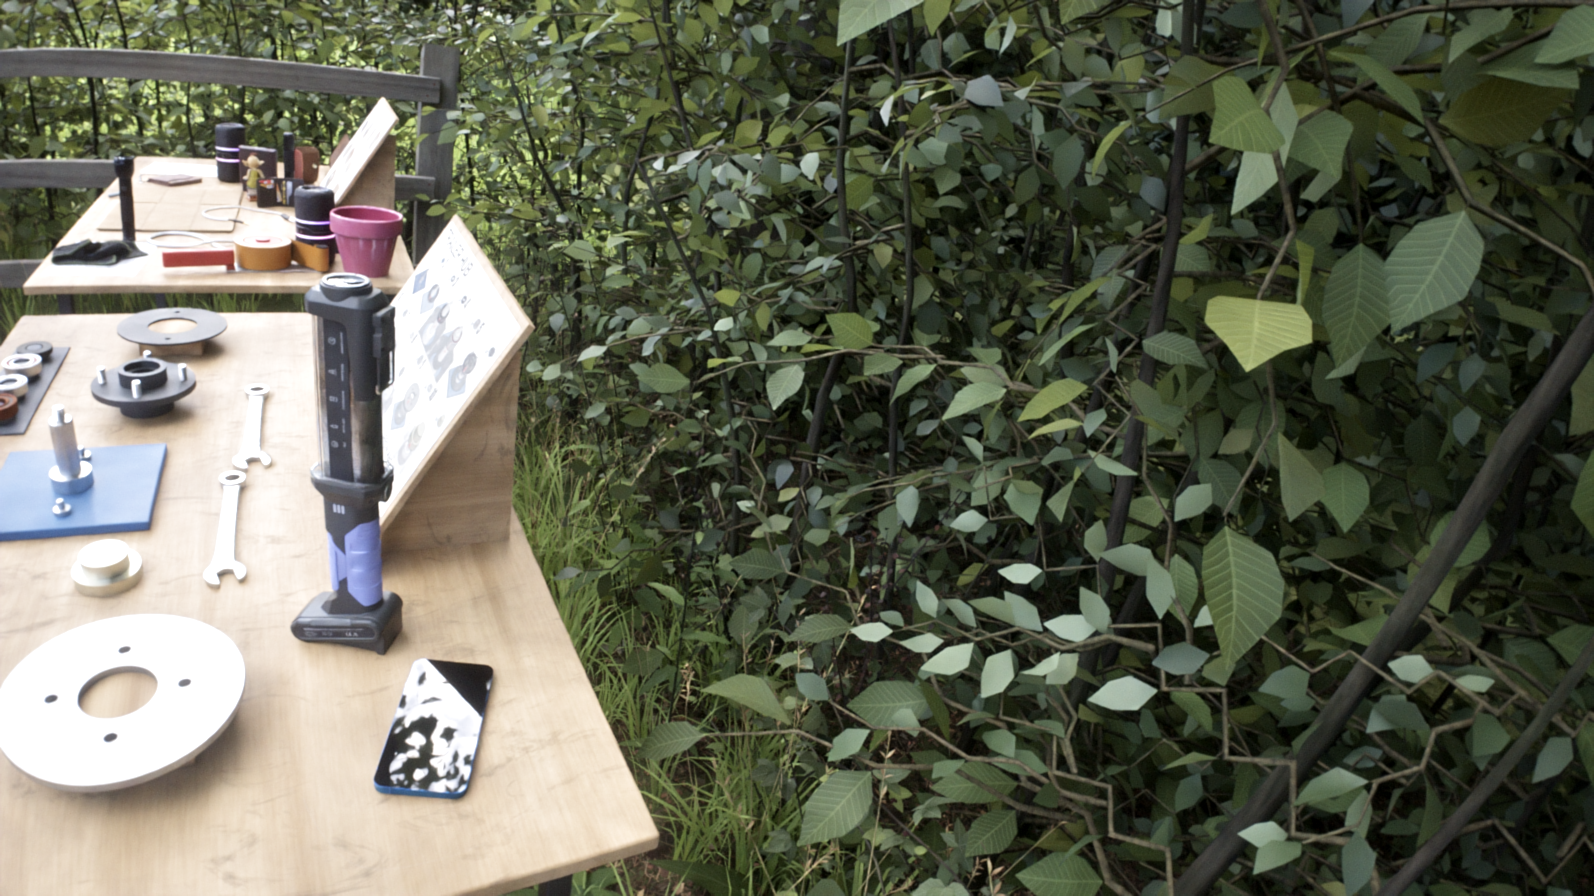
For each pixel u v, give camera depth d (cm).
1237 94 45.1
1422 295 49.4
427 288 101.2
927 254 133.8
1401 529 94.2
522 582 84.7
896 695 99.6
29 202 255.8
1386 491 141.3
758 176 149.0
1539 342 99.9
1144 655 157.0
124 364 96.1
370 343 58.6
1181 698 100.8
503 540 90.7
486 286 87.4
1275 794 70.1
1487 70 48.1
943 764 80.9
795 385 98.4
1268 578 42.5
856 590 145.0
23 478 78.1
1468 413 68.1
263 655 67.5
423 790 58.6
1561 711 157.8
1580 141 87.0
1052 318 234.1
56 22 238.4
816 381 235.5
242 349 120.1
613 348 172.9
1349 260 63.4
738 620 149.7
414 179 277.7
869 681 131.1
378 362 59.8
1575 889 79.0
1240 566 43.3
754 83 189.4
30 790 49.2
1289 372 103.9
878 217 202.3
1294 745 65.8
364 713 64.7
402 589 79.6
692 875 127.7
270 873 50.2
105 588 68.1
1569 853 47.4
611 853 58.8
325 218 157.3
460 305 90.1
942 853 122.9
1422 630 112.6
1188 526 193.1
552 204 239.8
